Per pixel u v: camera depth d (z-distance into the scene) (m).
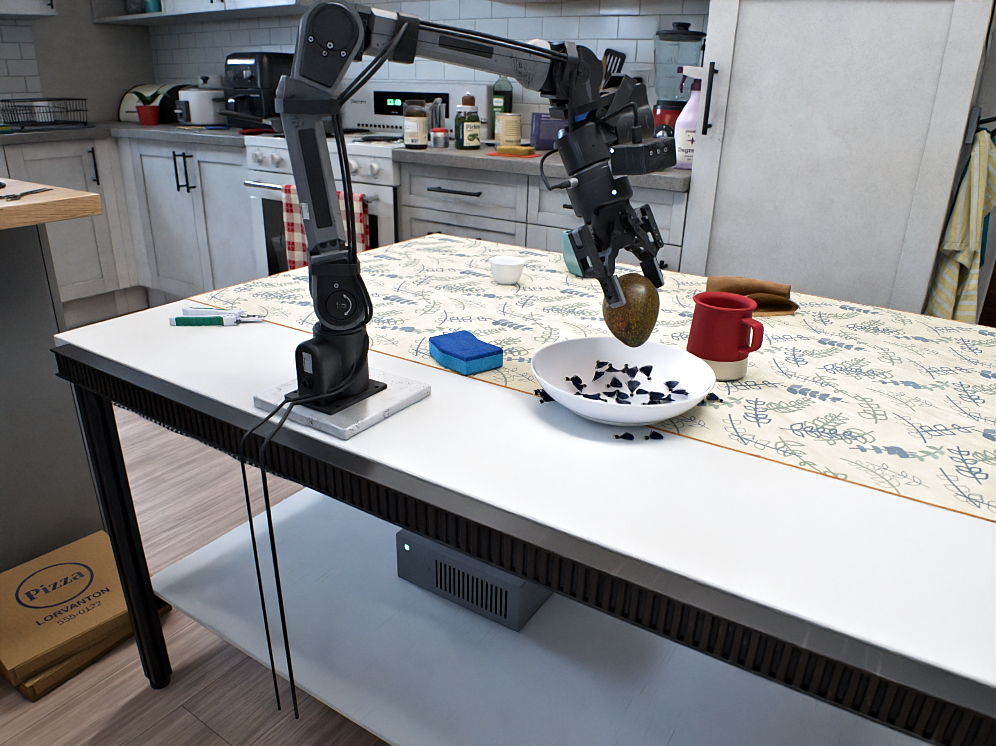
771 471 0.749
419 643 1.195
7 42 3.193
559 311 1.254
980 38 1.375
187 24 3.558
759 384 0.969
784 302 1.309
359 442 0.785
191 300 1.260
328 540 1.456
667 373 0.947
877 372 1.024
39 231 1.475
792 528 0.652
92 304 3.367
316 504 1.578
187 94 3.112
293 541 1.448
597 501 0.688
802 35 1.565
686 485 0.719
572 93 0.787
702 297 0.997
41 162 2.965
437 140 2.324
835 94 1.566
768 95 1.647
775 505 0.688
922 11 1.422
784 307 1.307
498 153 2.188
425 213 2.326
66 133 2.981
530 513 0.665
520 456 0.766
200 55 3.574
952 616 0.541
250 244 2.901
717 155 1.750
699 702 1.090
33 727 1.257
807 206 1.677
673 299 1.346
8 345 1.476
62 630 1.377
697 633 0.567
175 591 1.291
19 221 1.208
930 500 0.699
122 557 1.228
